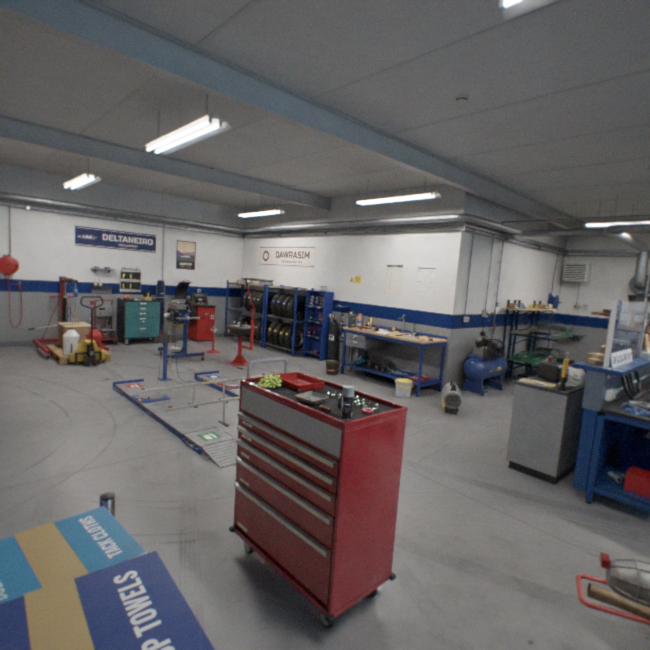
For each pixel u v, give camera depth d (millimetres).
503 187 7050
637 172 5723
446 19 2731
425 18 2736
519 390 4233
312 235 9500
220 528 2976
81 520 539
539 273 9325
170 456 4048
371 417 2093
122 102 4526
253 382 2681
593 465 3664
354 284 8695
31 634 354
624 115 3973
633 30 2708
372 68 3429
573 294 10075
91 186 9014
